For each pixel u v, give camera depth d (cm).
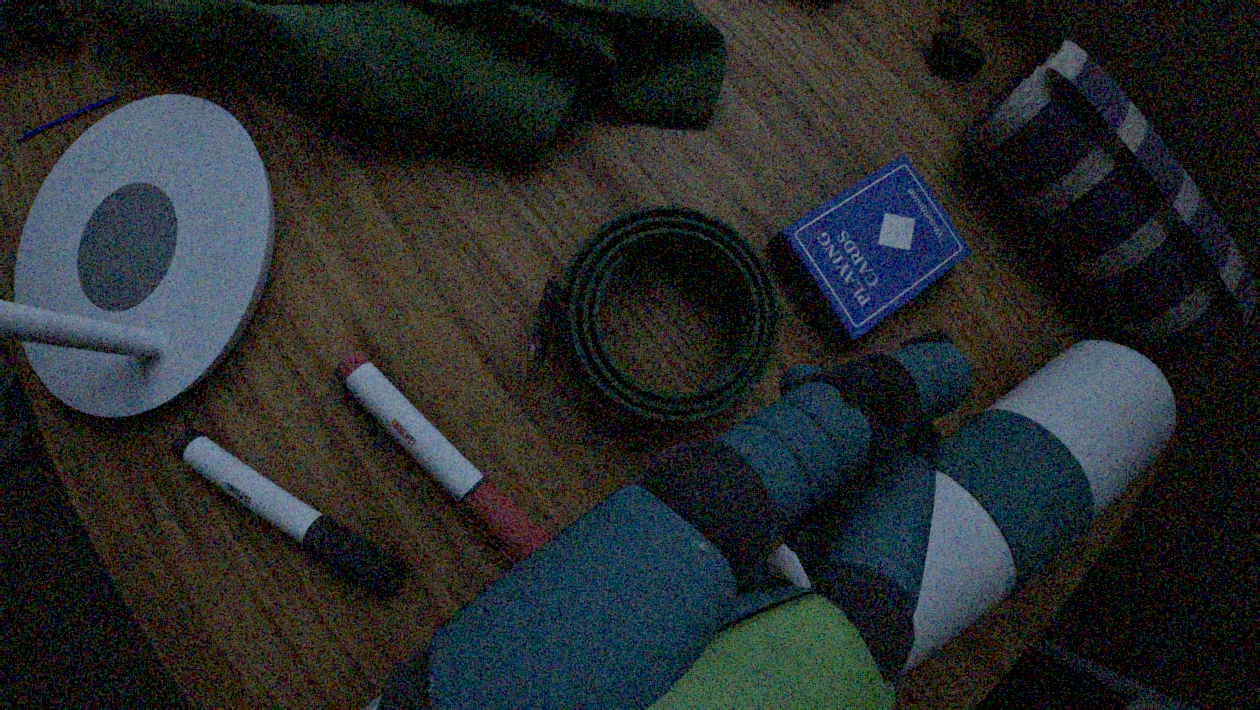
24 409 91.5
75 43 25.1
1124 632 55.5
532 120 23.0
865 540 7.0
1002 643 22.4
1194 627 46.5
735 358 22.2
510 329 24.1
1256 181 22.9
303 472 22.5
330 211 24.7
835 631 5.5
